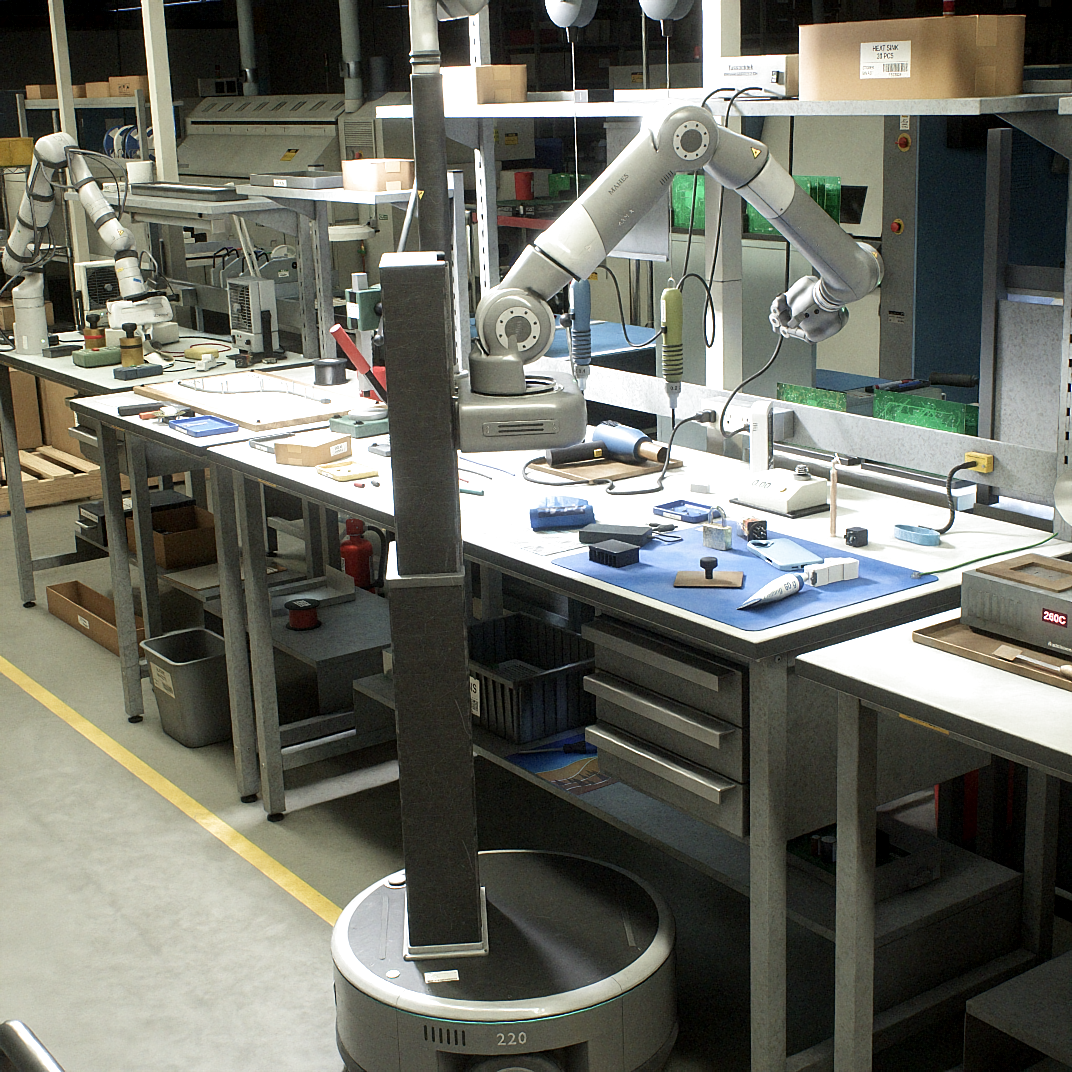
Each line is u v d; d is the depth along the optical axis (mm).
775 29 15033
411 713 2749
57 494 7197
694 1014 3149
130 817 4092
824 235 2760
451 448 2657
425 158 2764
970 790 3744
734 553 2831
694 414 3594
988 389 3032
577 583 2730
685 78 11369
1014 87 2690
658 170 2630
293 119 11029
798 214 2734
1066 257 2735
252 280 4951
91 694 4938
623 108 3161
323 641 4377
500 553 2902
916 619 2639
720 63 3031
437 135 2758
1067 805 3140
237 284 5032
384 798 4147
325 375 4551
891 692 2196
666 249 3529
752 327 3958
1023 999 2593
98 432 4503
